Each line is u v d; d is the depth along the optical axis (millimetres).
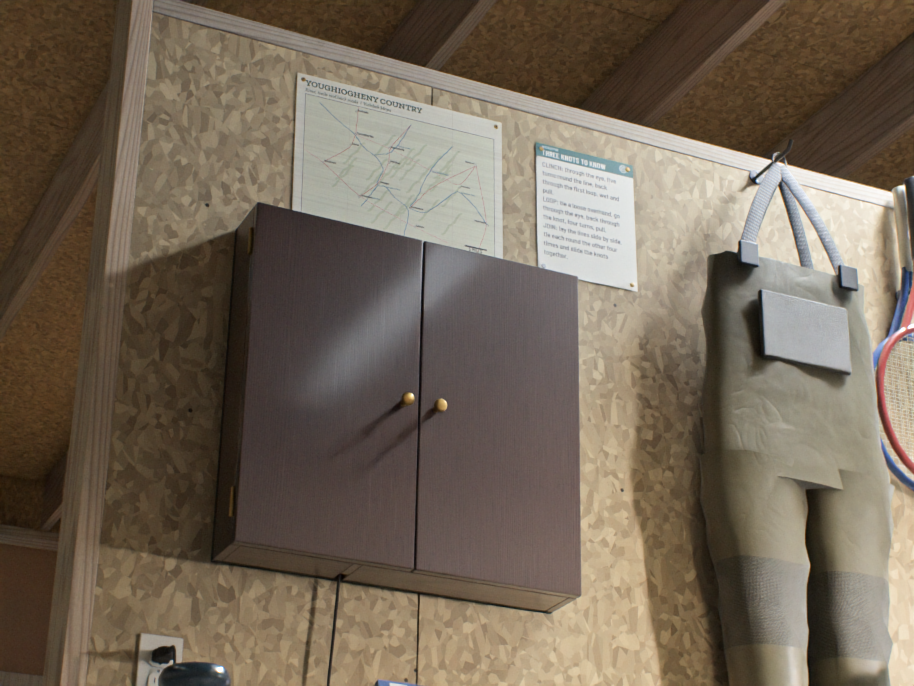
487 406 3316
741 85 5284
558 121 3783
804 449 3557
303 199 3454
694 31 4838
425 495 3196
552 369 3405
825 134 5336
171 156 3371
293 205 3439
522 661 3292
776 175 3857
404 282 3339
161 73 3427
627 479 3530
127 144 3340
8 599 7873
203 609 3078
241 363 3172
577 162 3762
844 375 3685
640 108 5031
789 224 3945
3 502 8062
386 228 3508
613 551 3457
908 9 4953
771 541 3445
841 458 3592
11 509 8065
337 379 3207
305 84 3551
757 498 3467
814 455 3558
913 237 3980
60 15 5031
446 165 3621
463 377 3317
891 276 4013
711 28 4758
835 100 5323
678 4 4942
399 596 3237
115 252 3250
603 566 3436
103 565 3034
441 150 3629
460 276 3395
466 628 3269
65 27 5081
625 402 3594
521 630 3314
